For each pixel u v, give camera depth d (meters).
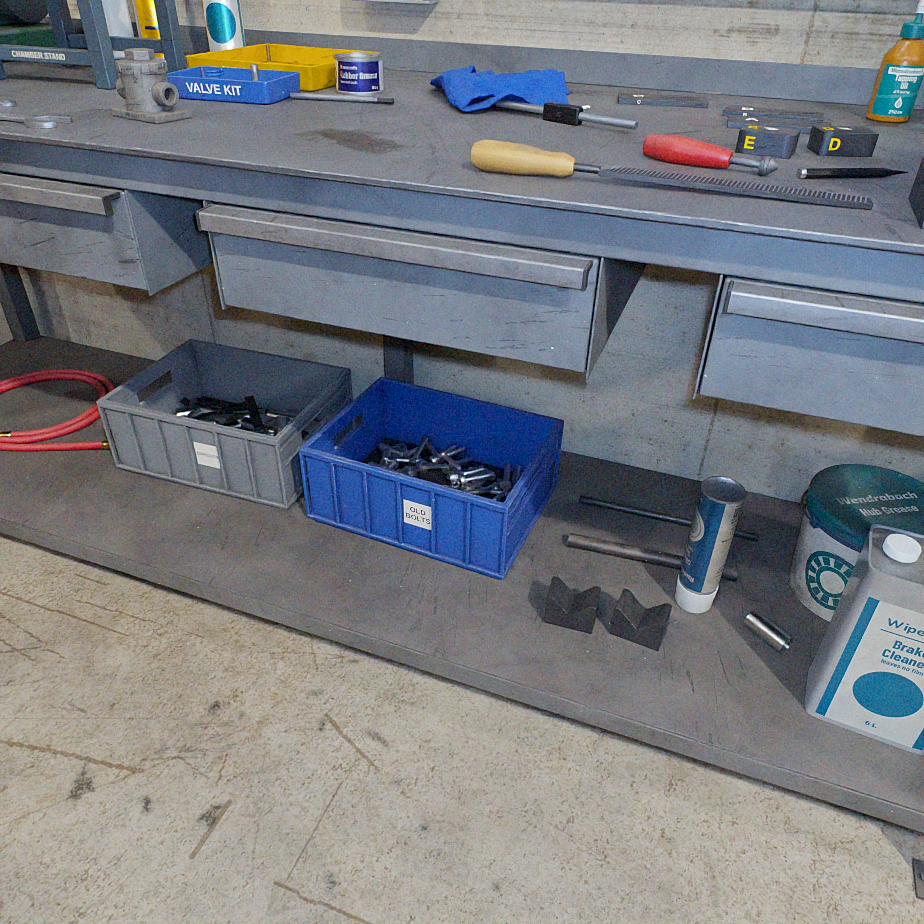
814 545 1.197
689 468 1.586
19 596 1.488
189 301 1.844
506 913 1.018
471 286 0.790
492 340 0.816
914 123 1.018
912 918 1.022
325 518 1.394
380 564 1.323
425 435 1.562
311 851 1.082
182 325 1.896
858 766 1.012
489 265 0.741
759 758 1.019
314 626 1.225
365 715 1.274
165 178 0.857
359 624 1.205
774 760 1.017
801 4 1.100
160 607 1.471
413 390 1.512
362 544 1.366
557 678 1.124
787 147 0.823
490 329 0.809
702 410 1.504
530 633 1.196
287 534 1.385
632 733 1.081
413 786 1.168
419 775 1.184
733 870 1.071
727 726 1.060
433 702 1.298
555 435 1.376
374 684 1.328
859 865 1.080
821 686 1.046
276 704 1.289
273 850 1.082
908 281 0.638
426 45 1.311
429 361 1.680
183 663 1.358
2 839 1.088
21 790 1.151
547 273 0.724
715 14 1.144
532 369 1.595
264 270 0.876
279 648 1.391
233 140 0.855
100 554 1.346
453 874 1.059
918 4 0.961
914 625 0.929
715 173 0.770
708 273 1.355
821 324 0.657
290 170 0.760
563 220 0.717
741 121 0.965
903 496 1.195
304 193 0.803
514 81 1.066
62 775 1.173
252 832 1.104
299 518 1.424
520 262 0.728
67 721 1.254
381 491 1.299
